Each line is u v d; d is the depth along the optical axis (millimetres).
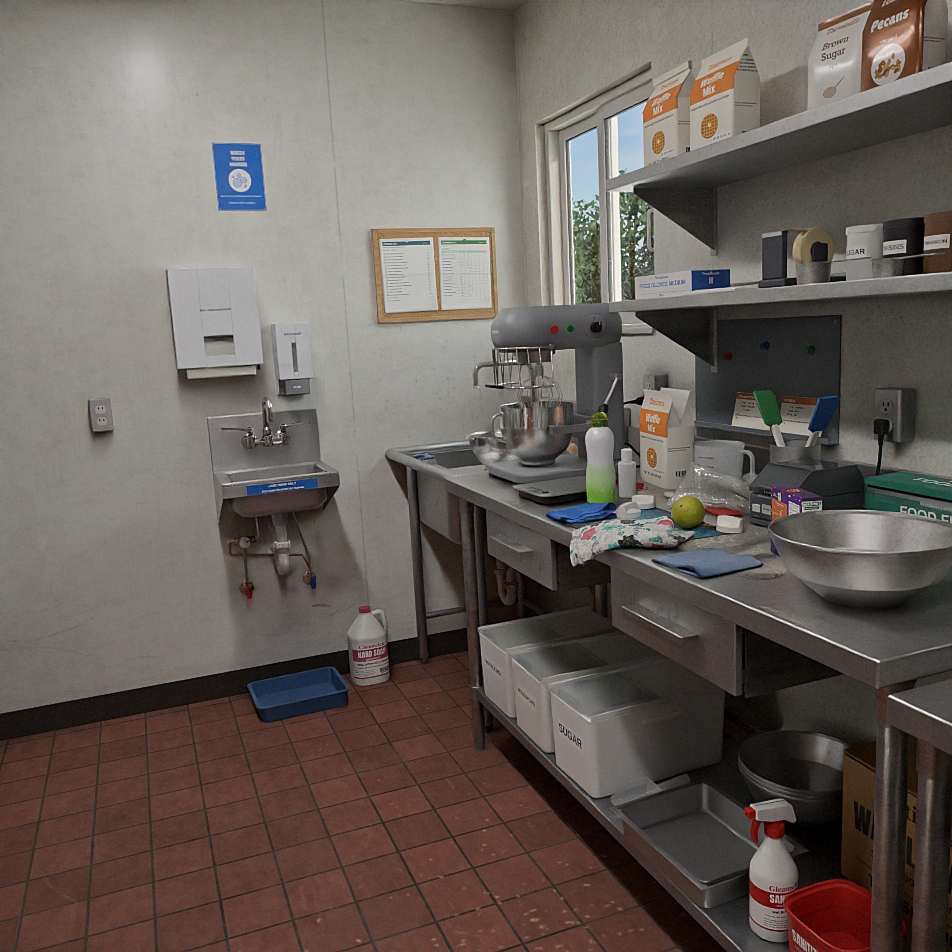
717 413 2468
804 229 2083
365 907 2082
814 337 2087
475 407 3555
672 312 2380
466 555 2697
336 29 3146
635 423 2888
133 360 3058
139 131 2961
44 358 2956
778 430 2039
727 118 2024
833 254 2007
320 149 3186
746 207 2264
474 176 3412
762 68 2153
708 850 1864
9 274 2882
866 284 1552
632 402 2684
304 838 2381
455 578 3633
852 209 1941
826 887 1537
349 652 3422
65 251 2932
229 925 2044
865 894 1511
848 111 1546
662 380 2678
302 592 3402
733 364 2378
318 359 3294
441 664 3558
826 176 2001
